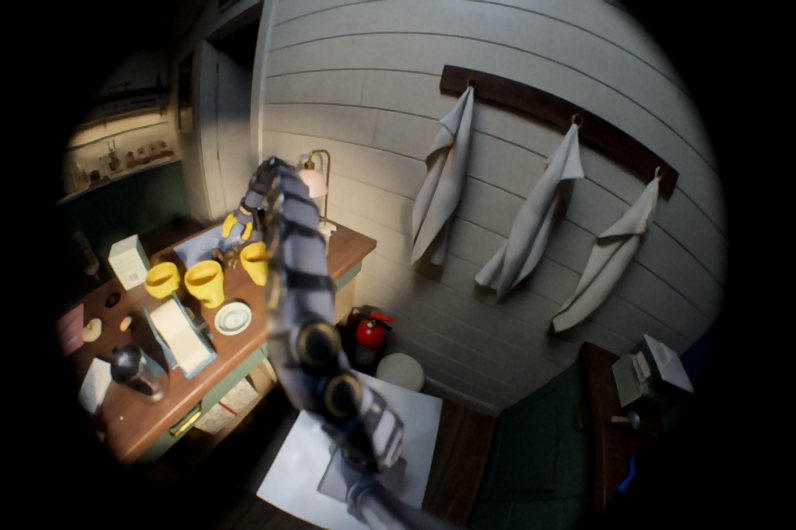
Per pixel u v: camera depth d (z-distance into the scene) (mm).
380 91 595
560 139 430
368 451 176
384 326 955
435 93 530
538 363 775
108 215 1092
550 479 385
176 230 1956
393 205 778
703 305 266
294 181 275
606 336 564
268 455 715
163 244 1700
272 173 295
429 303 910
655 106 220
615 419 292
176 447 355
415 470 381
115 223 1200
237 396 549
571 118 376
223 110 1260
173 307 308
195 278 427
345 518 256
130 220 1376
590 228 483
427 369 1146
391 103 602
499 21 335
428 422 500
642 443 229
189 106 1181
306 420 445
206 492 381
